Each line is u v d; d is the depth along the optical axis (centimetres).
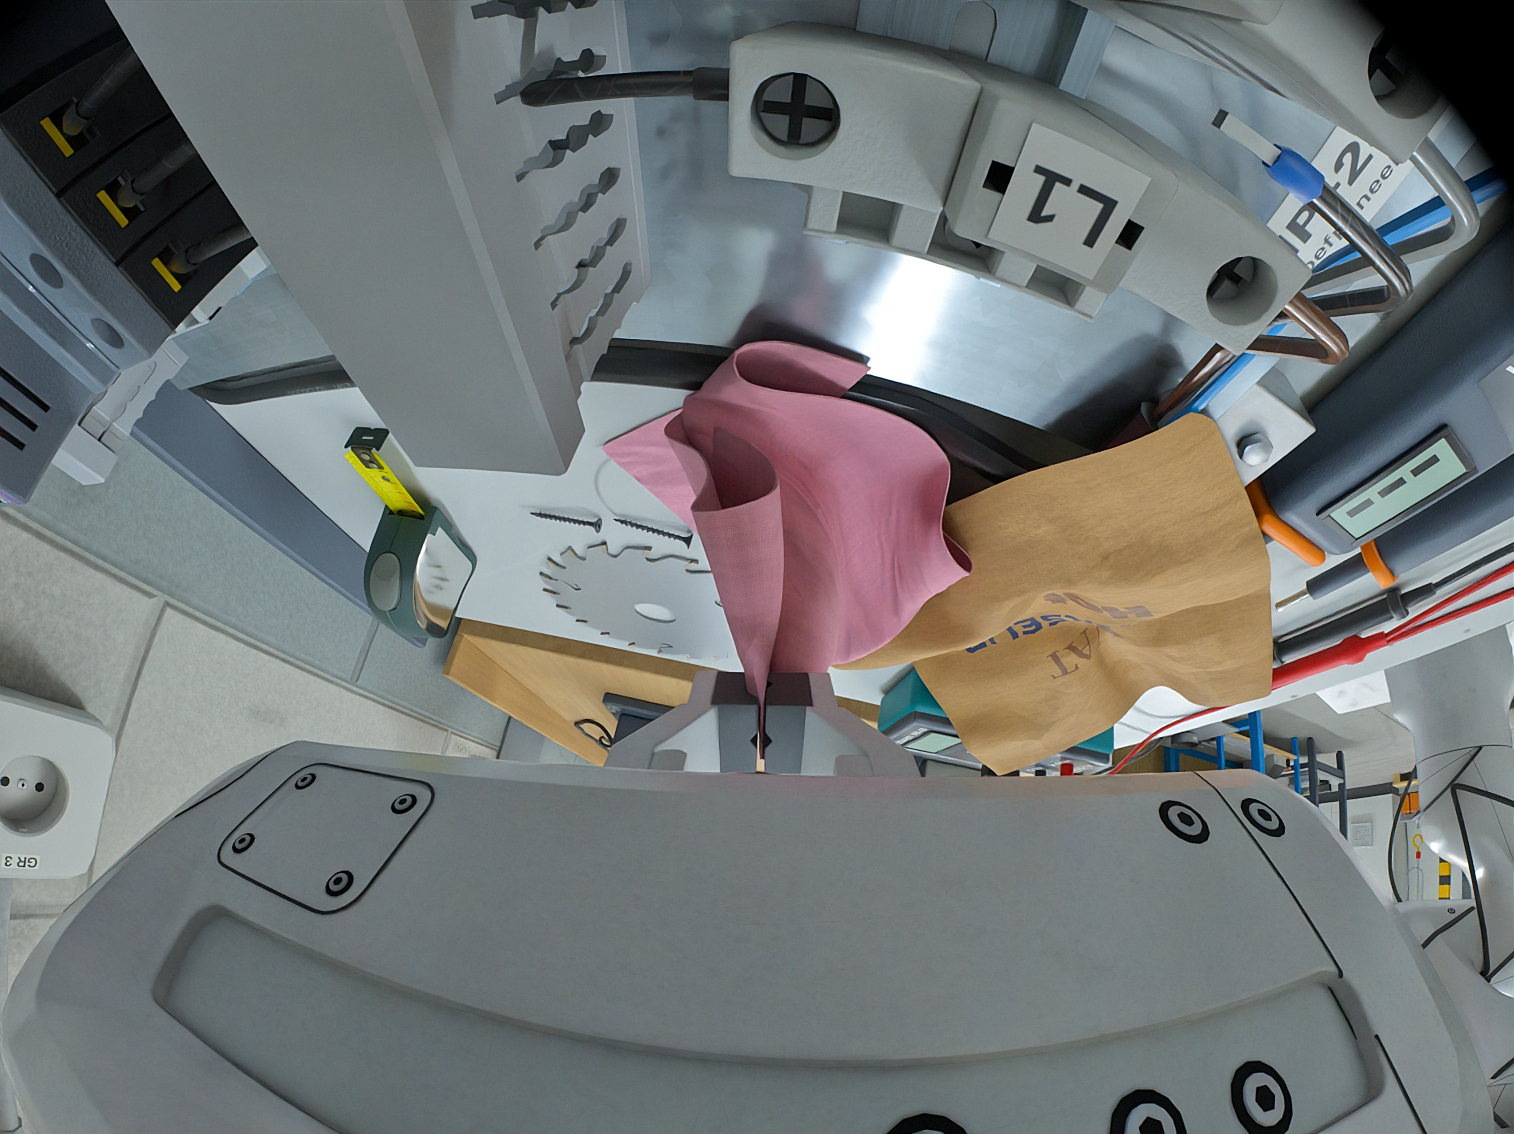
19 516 9.4
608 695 61.1
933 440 11.8
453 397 5.8
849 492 16.7
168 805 21.1
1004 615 14.9
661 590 29.3
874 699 39.8
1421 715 15.3
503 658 57.1
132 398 9.2
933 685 28.4
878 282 7.4
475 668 55.3
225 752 25.6
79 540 13.0
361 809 6.0
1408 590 6.8
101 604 15.1
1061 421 8.8
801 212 6.4
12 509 9.0
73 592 13.3
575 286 6.0
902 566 16.7
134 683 18.0
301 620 31.0
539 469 7.3
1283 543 7.9
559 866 5.1
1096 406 8.0
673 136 5.3
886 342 8.8
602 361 12.5
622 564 27.1
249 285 8.2
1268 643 13.3
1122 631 18.7
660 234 7.4
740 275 8.1
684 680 48.8
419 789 6.4
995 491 11.2
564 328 6.1
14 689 10.7
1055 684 22.4
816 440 14.9
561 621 39.6
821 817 5.5
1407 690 17.1
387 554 23.1
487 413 6.1
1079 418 8.5
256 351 10.9
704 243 7.5
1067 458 11.9
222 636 24.1
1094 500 9.3
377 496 24.6
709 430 14.1
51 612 12.3
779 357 9.9
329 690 35.7
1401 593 7.1
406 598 23.8
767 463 9.4
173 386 13.9
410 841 5.5
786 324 9.1
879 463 14.6
